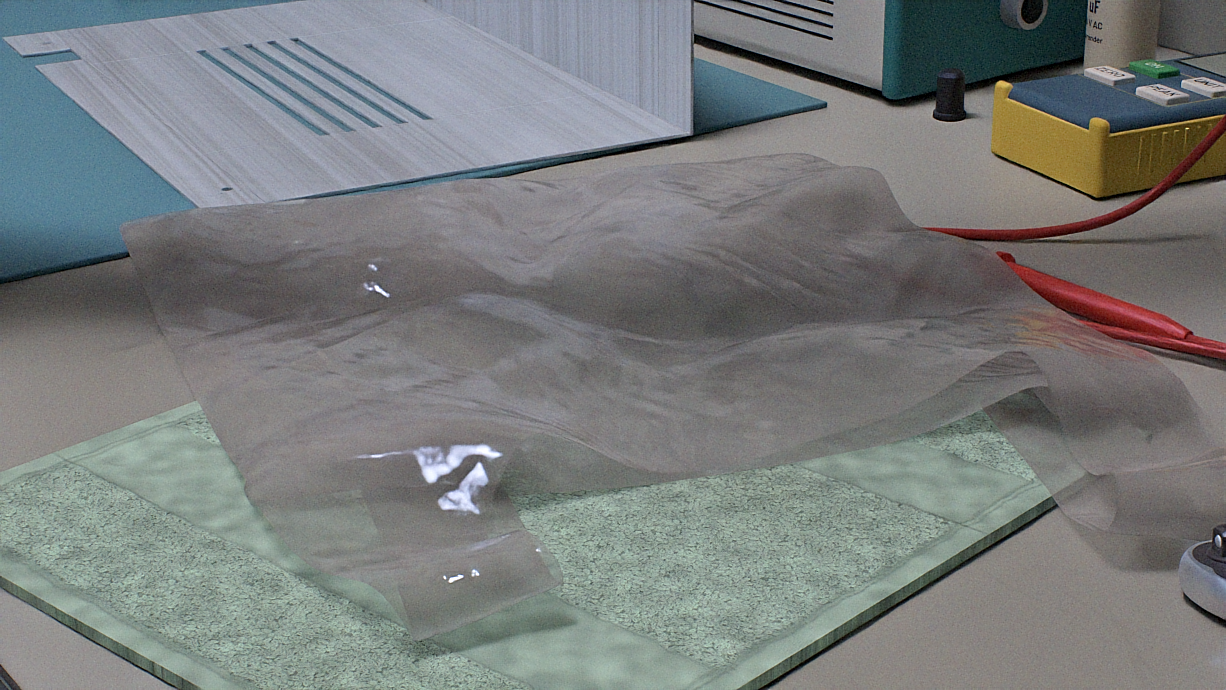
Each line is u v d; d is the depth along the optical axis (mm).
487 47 1151
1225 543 589
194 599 593
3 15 1234
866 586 596
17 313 809
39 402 731
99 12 1239
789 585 597
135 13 1236
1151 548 626
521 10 1138
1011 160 969
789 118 1041
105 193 932
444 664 559
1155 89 944
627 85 1050
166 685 560
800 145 1000
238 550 619
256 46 1157
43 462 676
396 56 1135
